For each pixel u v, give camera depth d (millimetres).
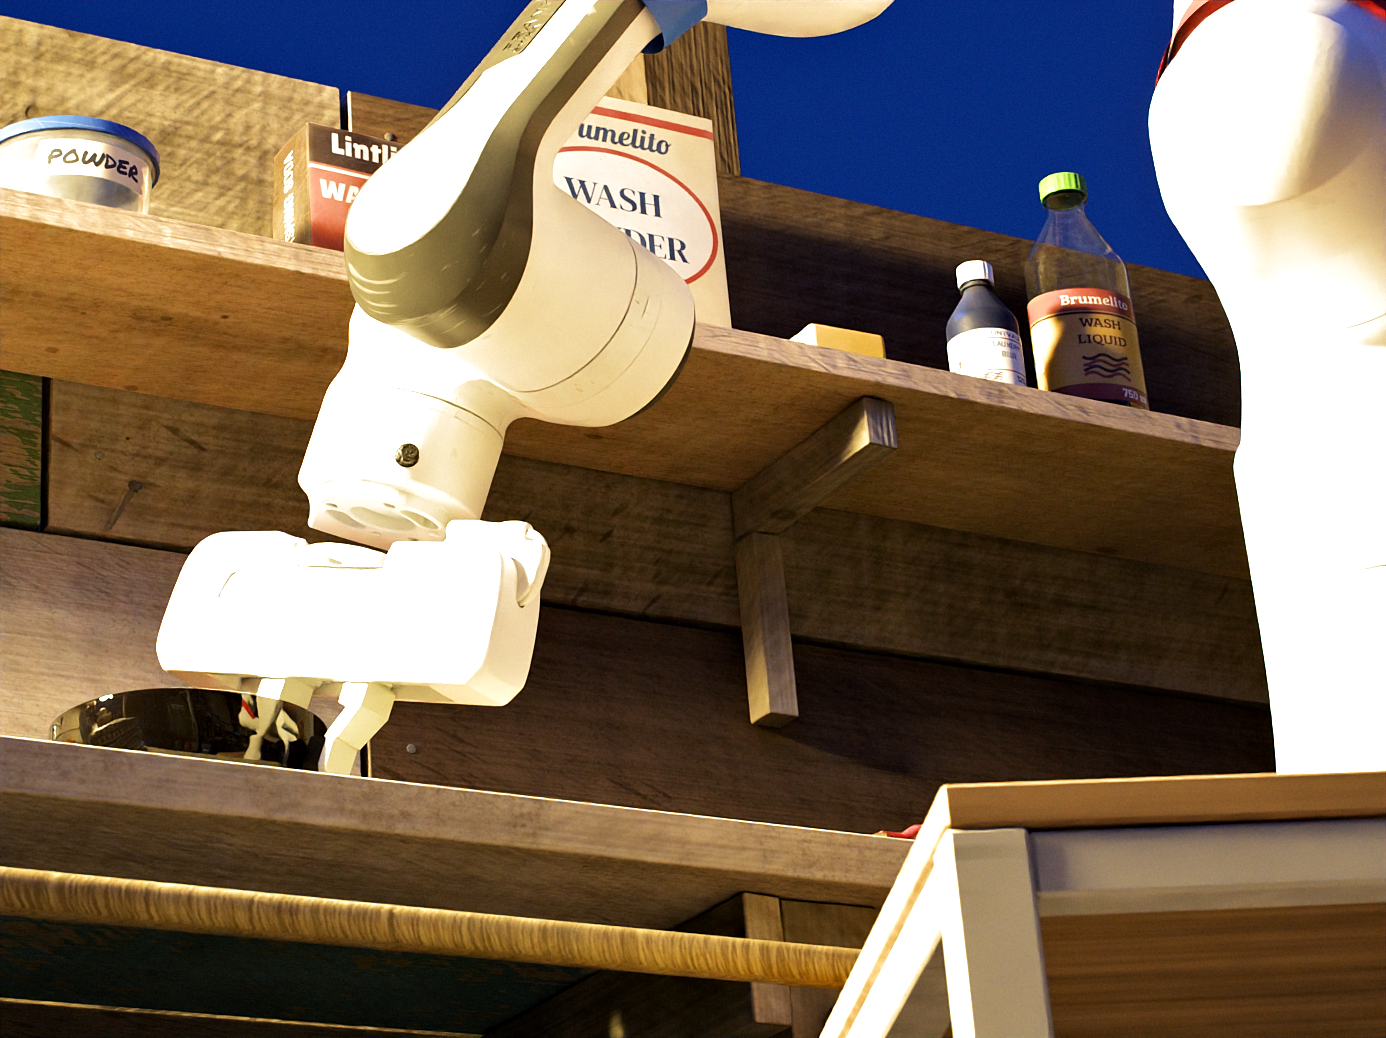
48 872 1221
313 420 2163
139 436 2098
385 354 1570
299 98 2278
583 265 1491
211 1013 1607
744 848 1456
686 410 2187
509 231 1454
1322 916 1161
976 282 2328
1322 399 1304
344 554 1540
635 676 2209
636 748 2185
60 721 1521
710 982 1483
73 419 2079
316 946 1513
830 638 2307
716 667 2246
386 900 1456
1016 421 2238
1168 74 1312
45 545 2030
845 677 2298
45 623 2008
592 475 2264
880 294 2471
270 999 1591
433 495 1553
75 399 2086
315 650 1538
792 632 2292
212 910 1245
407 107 2322
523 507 2224
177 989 1564
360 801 1370
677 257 2245
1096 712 2399
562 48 1481
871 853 1489
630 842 1428
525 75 1482
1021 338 2525
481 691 1492
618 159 2257
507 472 2230
